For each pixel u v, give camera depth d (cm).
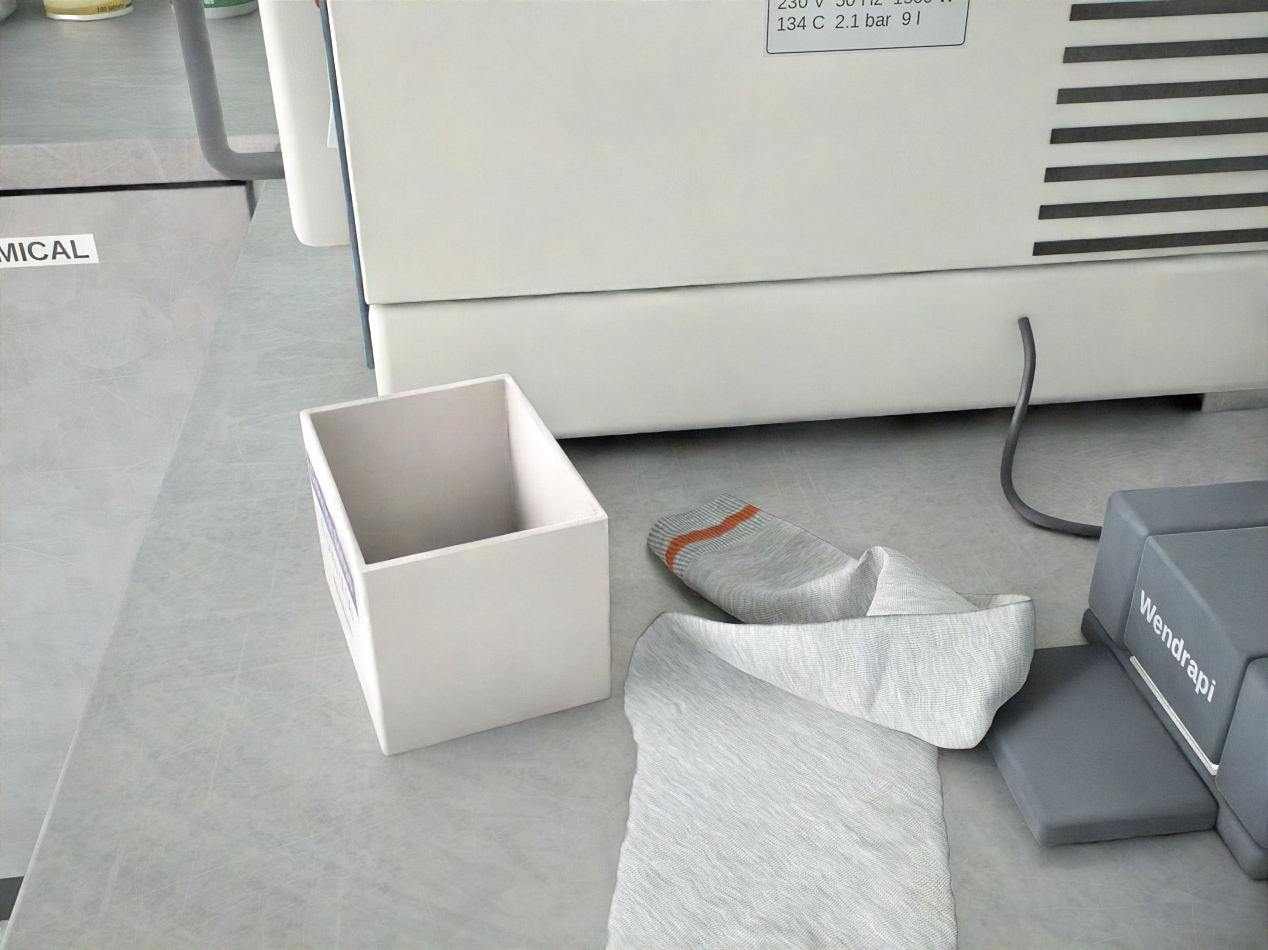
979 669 42.8
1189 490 45.4
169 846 40.3
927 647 43.3
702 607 50.2
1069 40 51.8
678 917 37.5
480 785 42.3
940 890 38.2
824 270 55.4
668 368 56.9
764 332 56.6
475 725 44.1
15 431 113.0
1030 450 60.1
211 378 67.1
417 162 50.9
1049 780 40.6
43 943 37.3
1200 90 53.4
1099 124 53.7
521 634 43.0
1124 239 56.4
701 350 56.6
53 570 120.4
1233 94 53.7
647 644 47.3
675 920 37.4
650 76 50.4
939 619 43.9
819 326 56.8
